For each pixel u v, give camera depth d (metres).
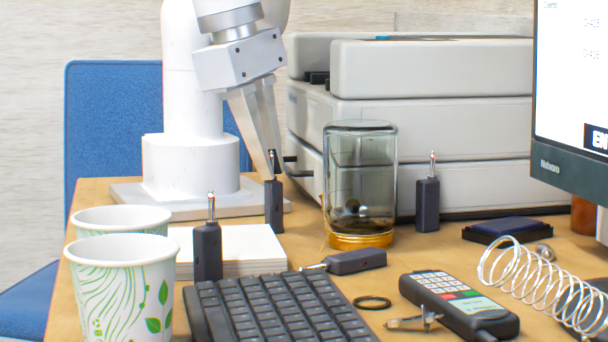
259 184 1.339
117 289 0.592
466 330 0.744
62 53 2.053
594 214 1.093
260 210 1.209
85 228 0.687
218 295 0.820
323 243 1.070
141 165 1.976
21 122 2.044
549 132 0.982
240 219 1.186
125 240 0.662
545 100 0.990
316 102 1.217
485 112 1.168
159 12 2.102
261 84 1.106
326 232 1.123
